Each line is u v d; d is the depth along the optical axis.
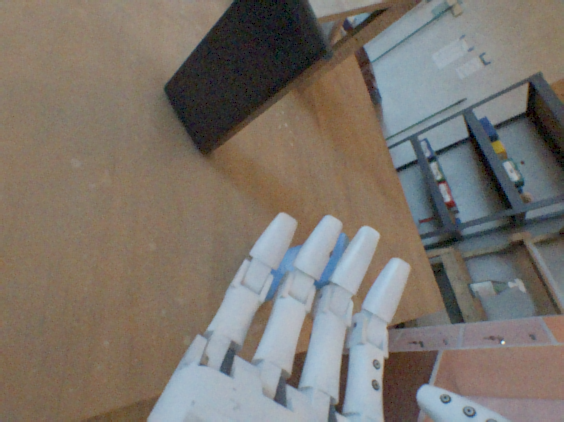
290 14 0.175
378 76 3.126
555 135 1.896
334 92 0.761
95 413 0.137
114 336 0.154
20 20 0.177
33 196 0.149
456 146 2.396
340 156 0.595
